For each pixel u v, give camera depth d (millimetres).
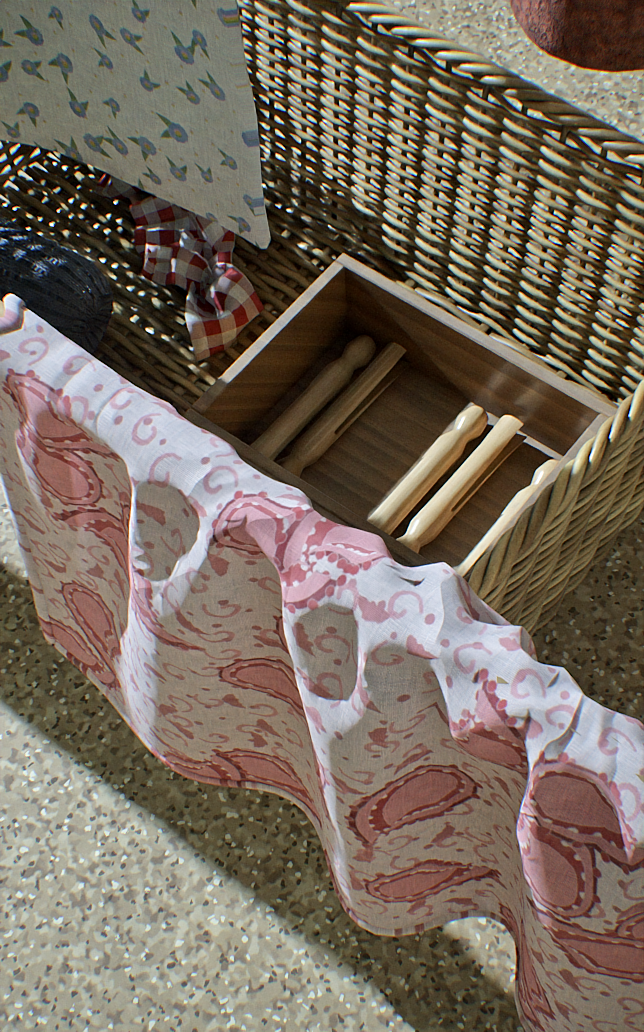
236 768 685
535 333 902
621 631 827
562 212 828
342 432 871
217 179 640
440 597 488
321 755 552
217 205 655
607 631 828
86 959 753
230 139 616
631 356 862
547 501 671
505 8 1064
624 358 868
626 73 1029
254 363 844
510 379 845
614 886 482
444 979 741
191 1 568
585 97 1020
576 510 723
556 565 761
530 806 480
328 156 925
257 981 744
